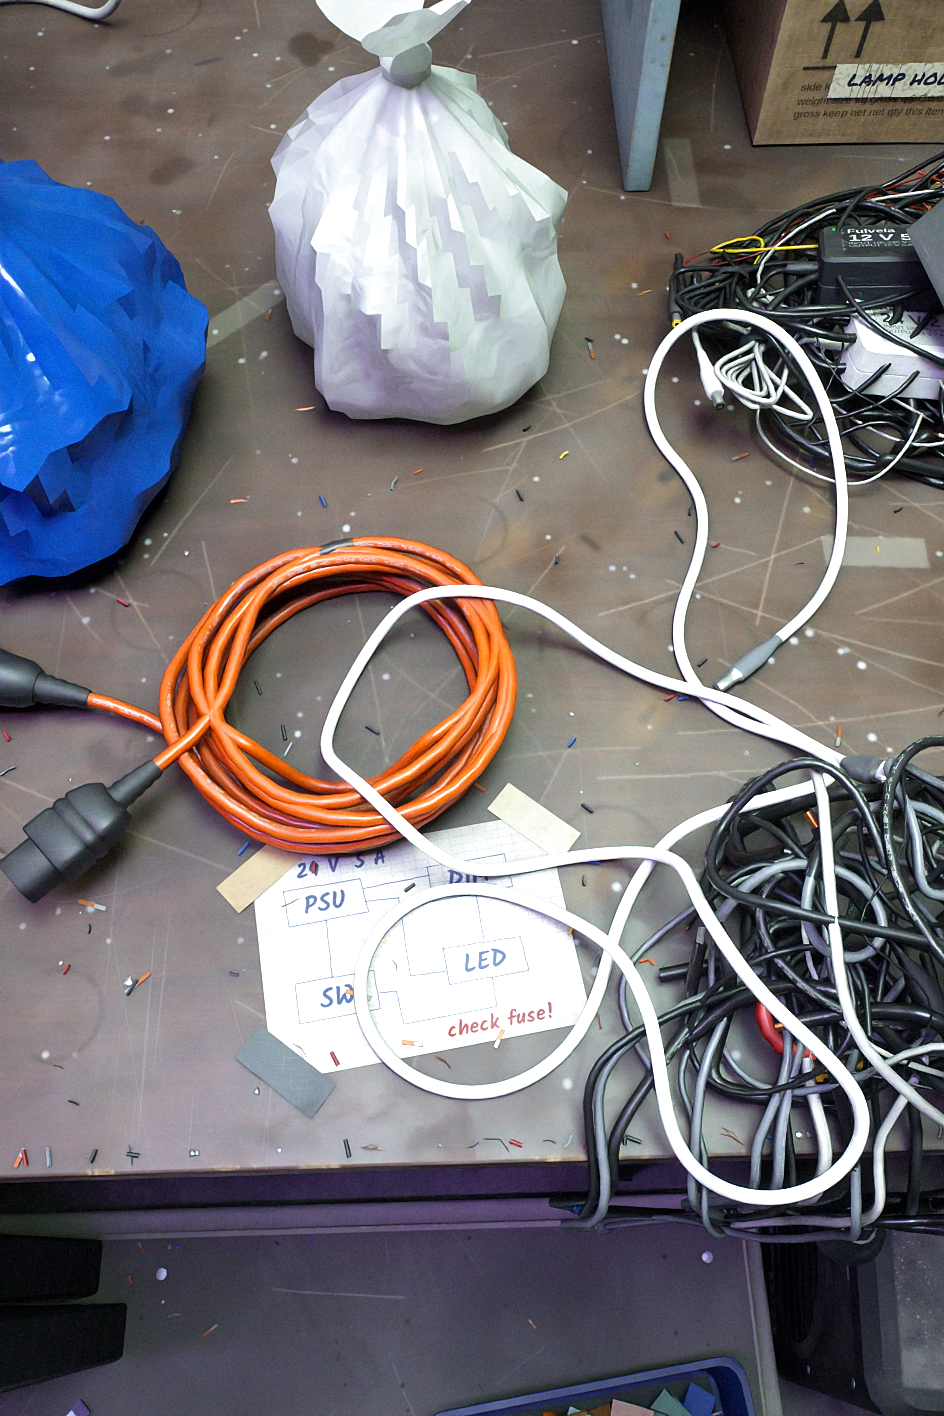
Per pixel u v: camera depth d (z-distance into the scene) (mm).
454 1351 1083
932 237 602
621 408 684
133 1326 1094
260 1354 1083
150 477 599
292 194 602
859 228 669
